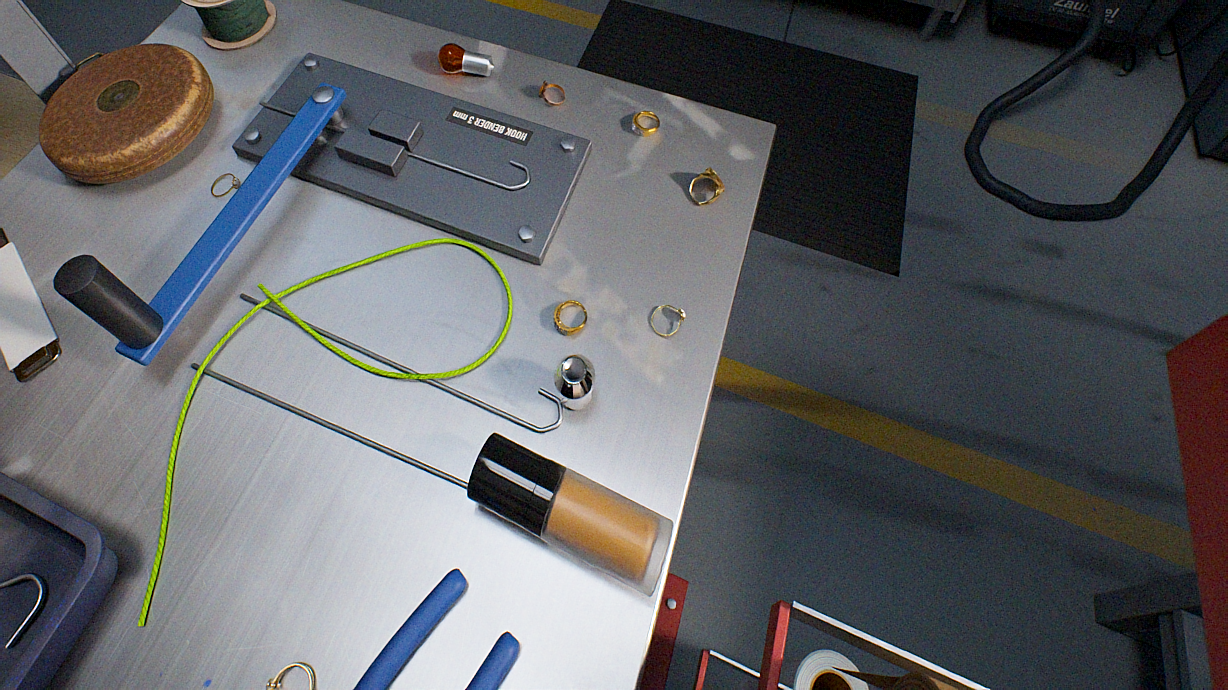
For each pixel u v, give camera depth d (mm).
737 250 447
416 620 321
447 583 330
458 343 414
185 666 323
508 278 439
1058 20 1690
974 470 1217
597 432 382
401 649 315
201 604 338
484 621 331
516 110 522
